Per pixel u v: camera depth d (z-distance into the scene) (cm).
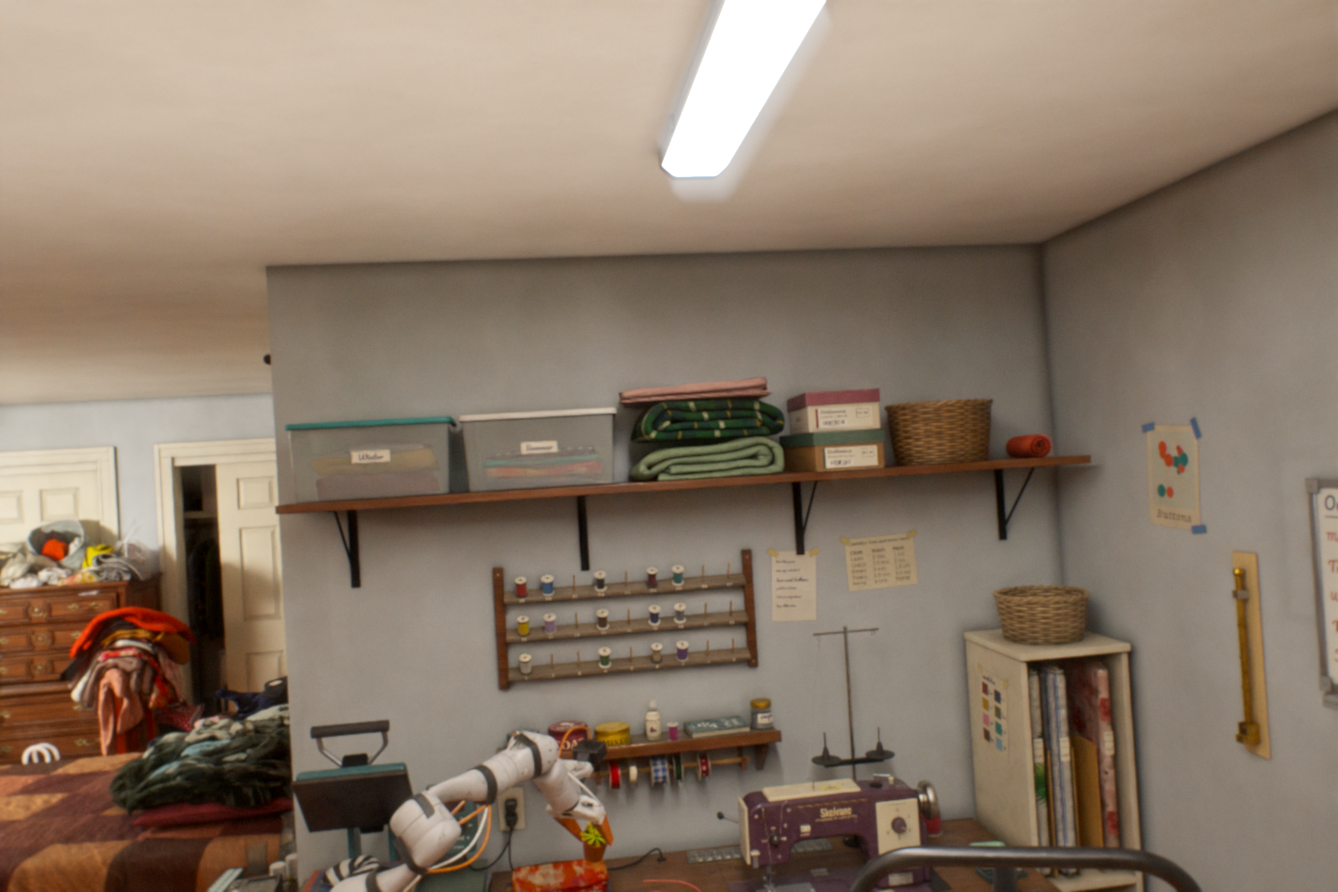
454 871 255.3
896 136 183.2
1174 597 237.7
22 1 114.5
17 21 119.2
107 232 217.6
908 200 231.2
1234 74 161.4
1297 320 194.3
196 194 193.4
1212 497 222.1
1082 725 265.4
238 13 120.5
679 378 275.1
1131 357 249.4
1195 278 223.6
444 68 140.4
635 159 187.7
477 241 246.7
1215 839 227.7
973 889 236.1
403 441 250.4
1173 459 234.8
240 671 613.6
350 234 232.1
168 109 149.5
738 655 271.0
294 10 120.5
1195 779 233.7
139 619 519.0
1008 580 287.3
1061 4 131.5
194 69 135.8
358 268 263.7
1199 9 135.6
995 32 139.2
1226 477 217.1
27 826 369.8
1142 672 252.4
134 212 203.3
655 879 252.4
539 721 267.5
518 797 265.8
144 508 606.2
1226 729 221.8
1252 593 210.4
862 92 159.6
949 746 283.6
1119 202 245.7
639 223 238.1
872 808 238.8
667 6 125.3
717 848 270.1
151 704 510.4
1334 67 160.9
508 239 246.5
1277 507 202.5
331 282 262.7
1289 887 205.2
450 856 263.4
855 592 280.7
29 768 450.1
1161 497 240.2
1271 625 206.0
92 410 603.3
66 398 579.4
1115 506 260.2
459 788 179.6
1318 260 188.2
